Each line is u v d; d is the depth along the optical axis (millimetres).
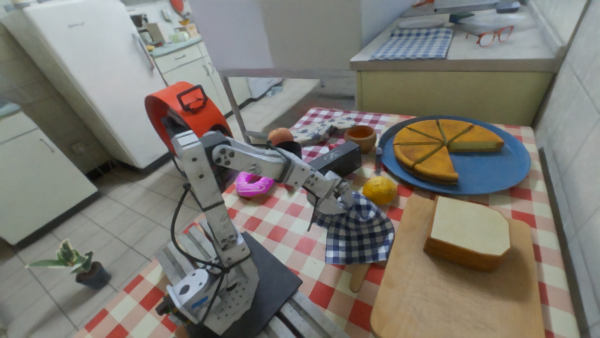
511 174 532
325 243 474
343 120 840
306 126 848
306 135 776
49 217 1756
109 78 1759
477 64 734
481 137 599
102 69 1715
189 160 229
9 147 1532
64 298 1341
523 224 420
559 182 519
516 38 808
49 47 1492
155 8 2439
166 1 2514
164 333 392
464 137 610
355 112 875
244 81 2944
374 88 942
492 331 313
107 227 1736
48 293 1383
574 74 559
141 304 438
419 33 989
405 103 918
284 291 367
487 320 323
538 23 866
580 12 580
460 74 775
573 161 483
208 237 533
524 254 381
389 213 505
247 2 1318
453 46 849
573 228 435
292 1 1197
